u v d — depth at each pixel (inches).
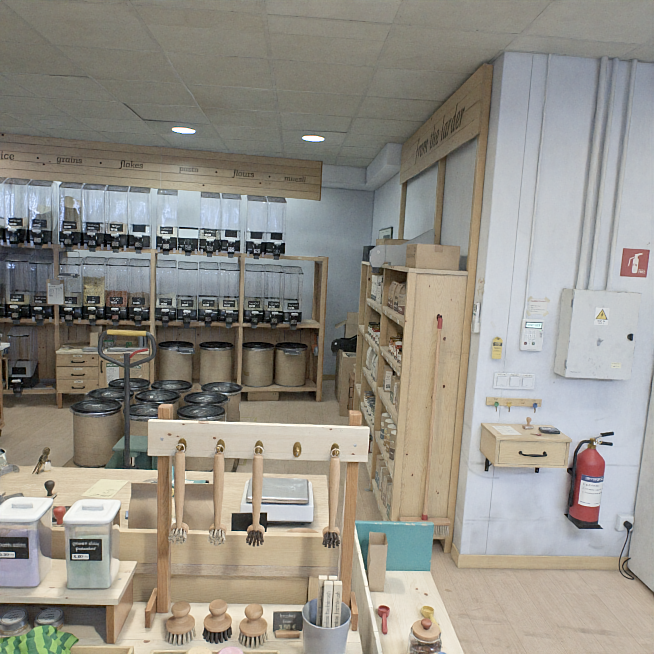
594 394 121.47
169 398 170.16
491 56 114.01
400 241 157.25
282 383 257.42
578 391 121.18
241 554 59.97
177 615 53.04
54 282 223.50
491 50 110.75
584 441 118.71
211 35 110.50
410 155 189.53
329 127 187.90
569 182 114.77
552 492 124.16
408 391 125.81
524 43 106.22
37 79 146.60
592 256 115.92
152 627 55.31
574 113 112.88
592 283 116.31
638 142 114.37
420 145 174.10
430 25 100.35
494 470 122.69
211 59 124.70
